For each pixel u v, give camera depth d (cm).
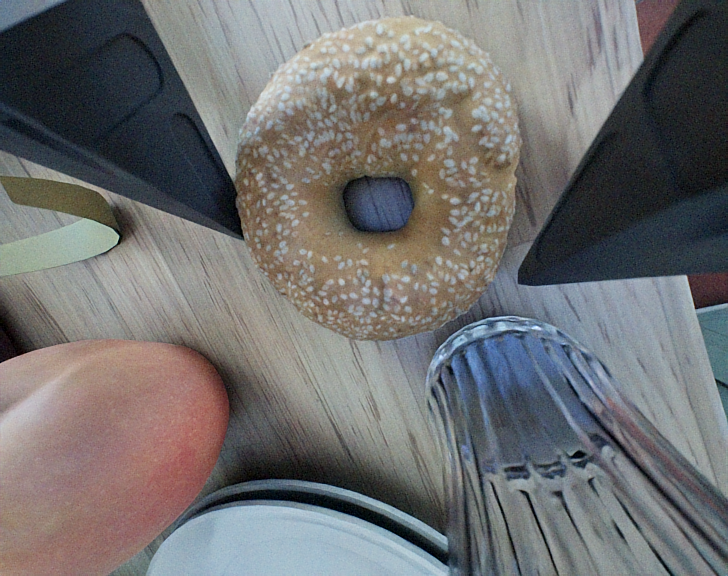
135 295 13.2
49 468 6.9
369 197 9.6
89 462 7.3
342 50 6.5
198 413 9.6
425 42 6.1
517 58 7.8
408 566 10.8
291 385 12.5
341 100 6.6
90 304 14.0
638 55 7.3
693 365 8.7
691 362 8.7
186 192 7.2
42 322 15.1
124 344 9.9
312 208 7.9
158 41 6.1
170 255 12.2
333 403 12.2
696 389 8.8
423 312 7.6
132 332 13.9
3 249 11.3
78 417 7.5
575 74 7.6
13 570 7.0
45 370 8.3
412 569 10.8
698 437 9.2
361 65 6.3
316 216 7.9
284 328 11.8
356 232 8.4
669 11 71.1
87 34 5.0
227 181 8.5
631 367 9.1
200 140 7.4
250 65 9.4
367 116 6.7
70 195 9.9
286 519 11.5
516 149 6.8
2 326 15.9
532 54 7.7
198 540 13.1
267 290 11.5
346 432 12.4
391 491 12.7
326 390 12.1
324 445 12.9
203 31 9.5
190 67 9.9
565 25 7.4
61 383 7.9
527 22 7.5
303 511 10.4
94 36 5.1
